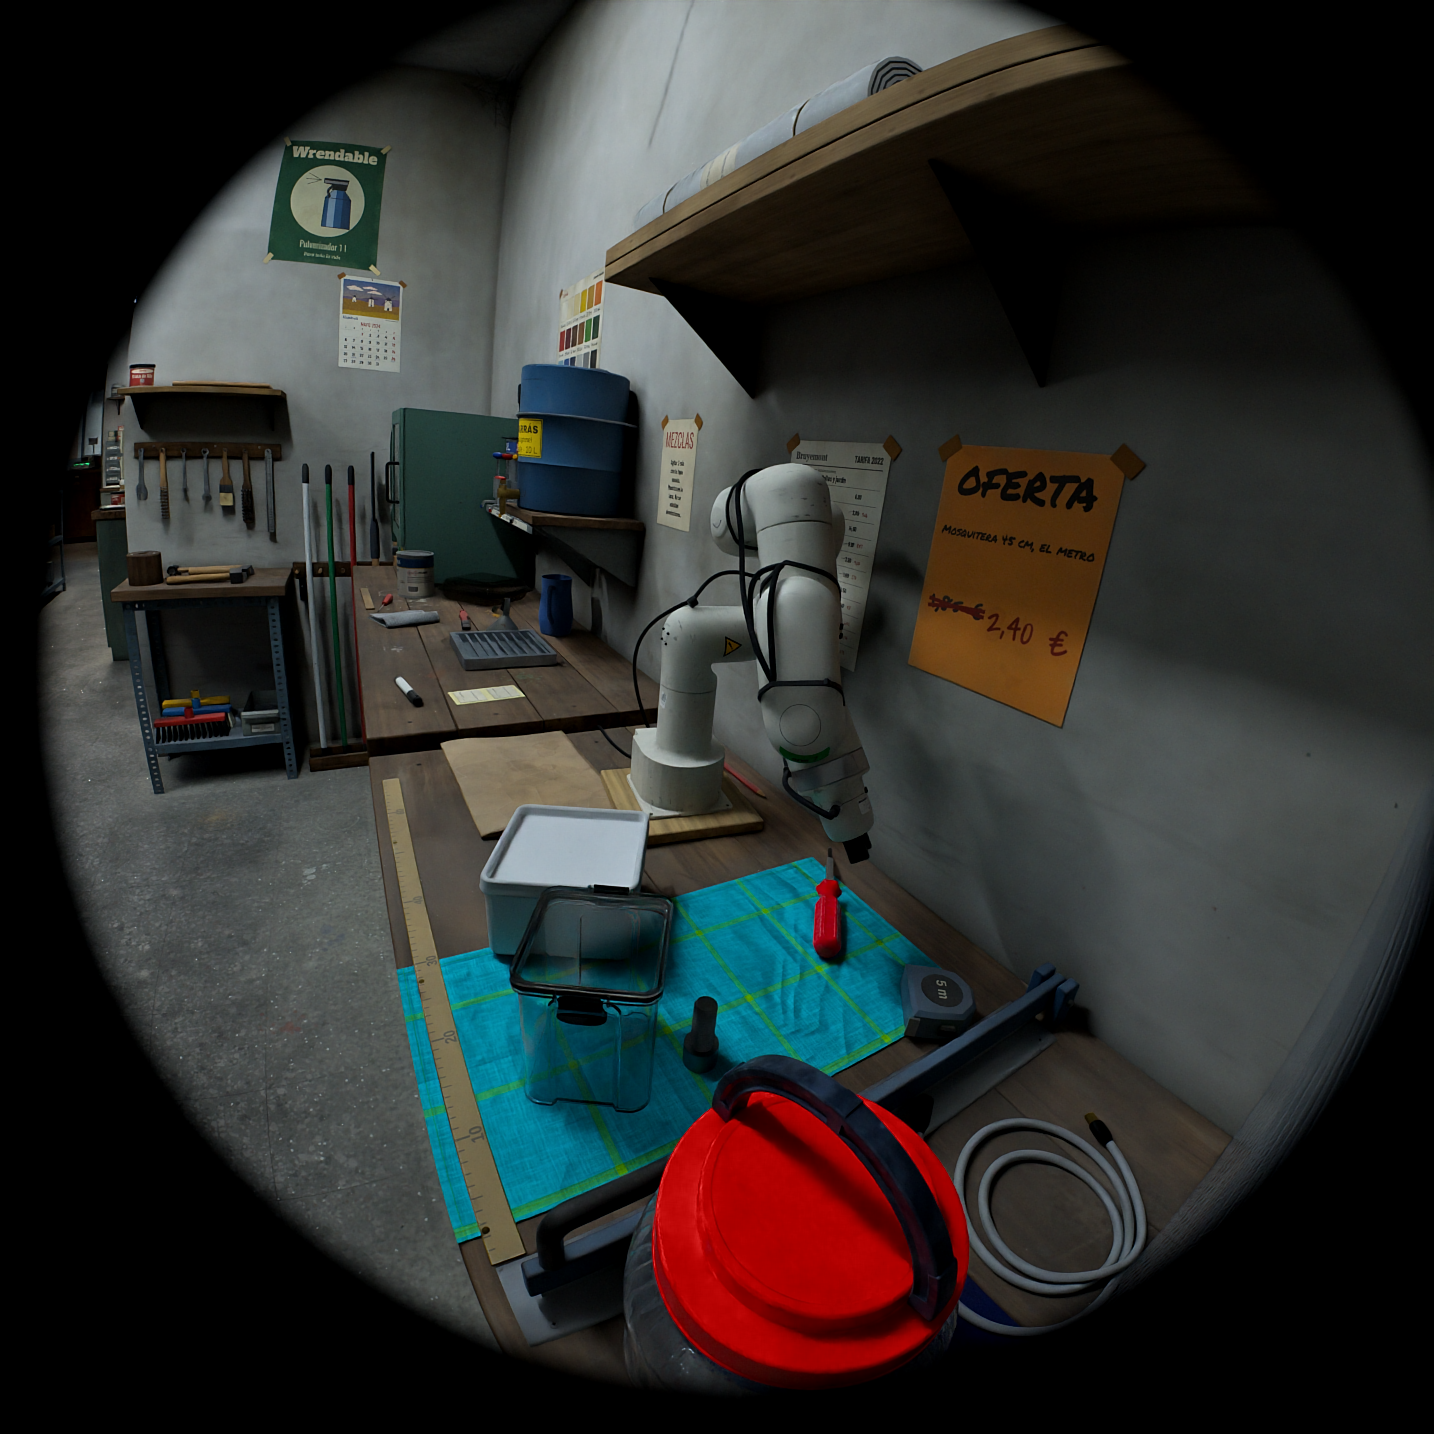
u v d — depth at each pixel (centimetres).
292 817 214.8
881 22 69.7
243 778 233.0
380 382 242.7
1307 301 39.4
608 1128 44.7
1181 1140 46.6
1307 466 41.5
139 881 166.1
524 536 208.2
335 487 246.0
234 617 238.7
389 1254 91.9
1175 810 52.0
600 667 144.3
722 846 84.1
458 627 161.6
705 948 65.2
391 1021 142.7
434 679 124.1
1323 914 42.1
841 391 83.6
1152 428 51.2
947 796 73.6
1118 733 56.1
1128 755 55.4
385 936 169.2
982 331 64.5
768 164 54.8
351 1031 137.5
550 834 67.2
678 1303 21.2
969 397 66.8
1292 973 43.8
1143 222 47.1
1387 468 36.7
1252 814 46.7
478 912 65.8
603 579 163.2
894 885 80.3
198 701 222.8
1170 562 51.1
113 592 183.3
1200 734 50.0
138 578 191.6
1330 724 41.7
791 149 51.9
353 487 235.2
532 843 65.2
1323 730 42.1
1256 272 42.2
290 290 213.5
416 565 182.8
